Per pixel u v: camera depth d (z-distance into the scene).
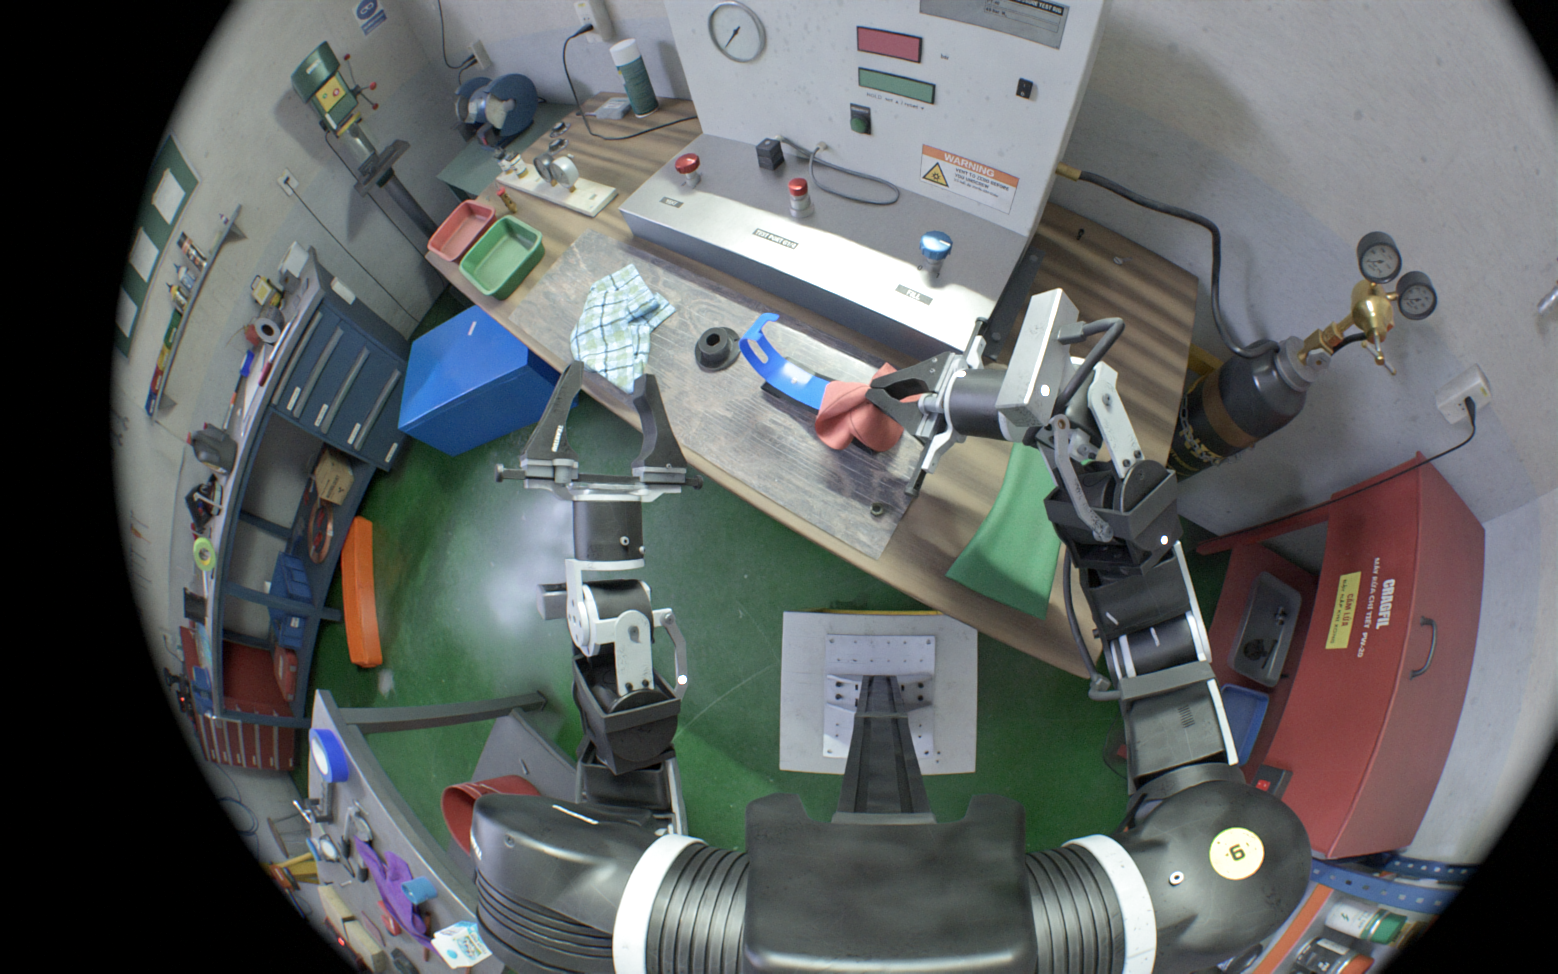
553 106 1.046
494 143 0.902
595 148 0.803
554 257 0.669
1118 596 0.286
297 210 0.759
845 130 0.554
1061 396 0.260
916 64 0.420
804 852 0.137
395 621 1.125
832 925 0.087
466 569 1.246
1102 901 0.094
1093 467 0.364
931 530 0.488
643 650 0.283
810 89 0.514
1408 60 0.144
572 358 0.581
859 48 0.427
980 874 0.117
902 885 0.113
